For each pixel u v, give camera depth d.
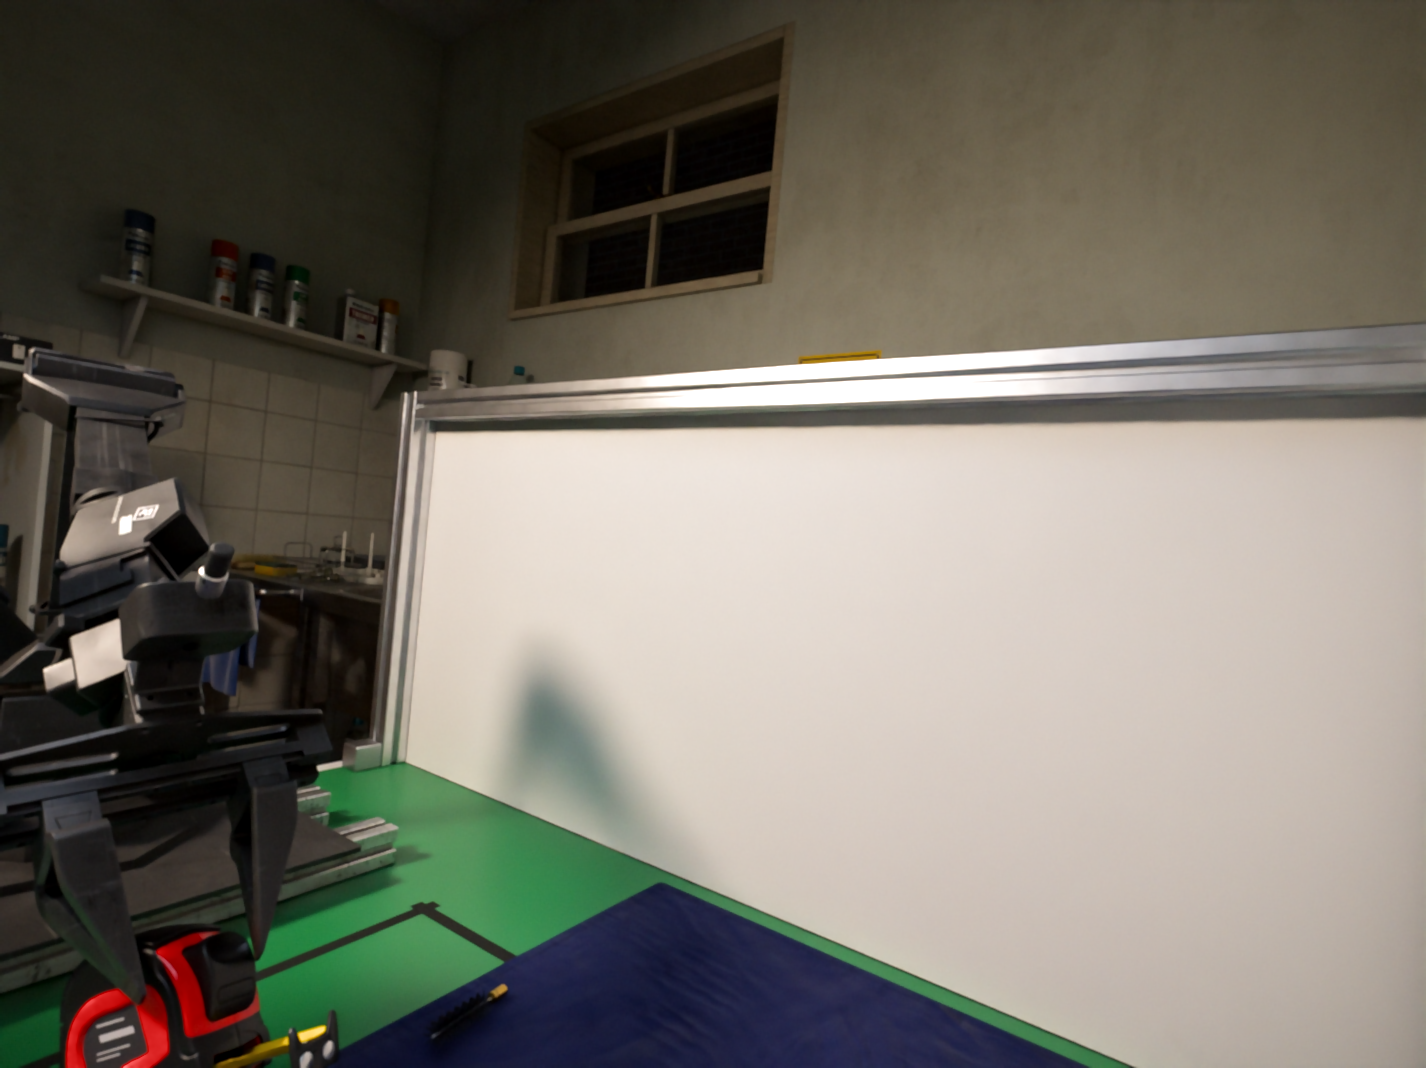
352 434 2.518
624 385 0.865
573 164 2.474
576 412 0.909
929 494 0.694
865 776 0.714
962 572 0.672
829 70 1.762
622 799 0.885
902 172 1.641
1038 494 0.639
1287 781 0.534
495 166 2.475
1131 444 0.601
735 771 0.797
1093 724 0.606
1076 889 0.607
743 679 0.798
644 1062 0.533
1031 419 0.646
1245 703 0.550
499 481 1.043
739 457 0.816
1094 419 0.618
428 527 1.131
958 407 0.678
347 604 1.680
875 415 0.728
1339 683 0.521
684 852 0.830
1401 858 0.498
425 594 1.126
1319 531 0.531
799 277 1.778
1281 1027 0.528
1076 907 0.606
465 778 1.050
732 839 0.795
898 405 0.700
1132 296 1.368
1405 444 0.508
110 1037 0.324
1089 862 0.602
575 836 0.916
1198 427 0.576
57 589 0.659
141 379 0.620
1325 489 0.531
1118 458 0.606
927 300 1.593
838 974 0.667
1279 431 0.547
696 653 0.835
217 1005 0.325
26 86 1.799
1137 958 0.580
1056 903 0.614
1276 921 0.533
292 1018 0.547
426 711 1.109
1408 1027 0.491
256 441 2.275
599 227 2.331
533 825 0.938
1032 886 0.625
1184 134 1.335
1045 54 1.480
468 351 2.504
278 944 0.637
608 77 2.190
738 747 0.797
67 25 1.852
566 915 0.728
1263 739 0.543
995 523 0.658
